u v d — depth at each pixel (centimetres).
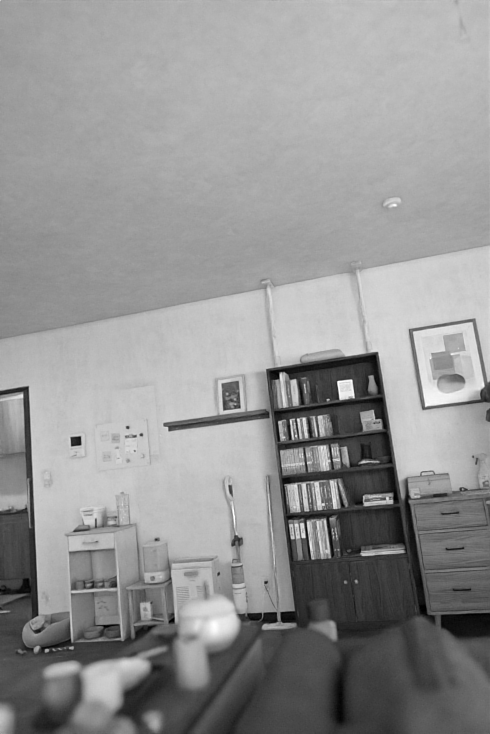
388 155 261.0
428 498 347.0
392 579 355.0
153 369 454.7
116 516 434.3
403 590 352.3
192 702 105.1
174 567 400.0
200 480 430.5
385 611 353.4
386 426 397.5
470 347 389.9
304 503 380.0
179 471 436.1
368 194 298.3
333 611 361.7
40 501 465.0
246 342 436.6
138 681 114.5
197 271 384.8
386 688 87.5
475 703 78.1
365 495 374.7
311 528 376.9
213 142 234.8
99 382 466.2
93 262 348.6
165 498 436.0
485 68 207.3
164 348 454.8
